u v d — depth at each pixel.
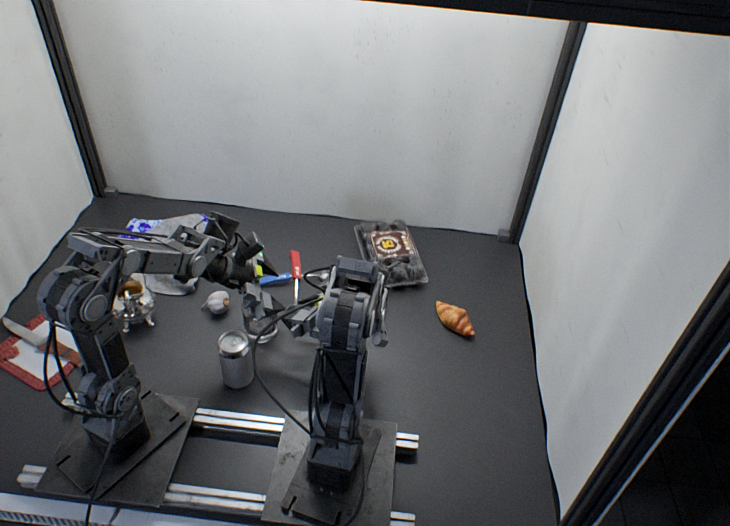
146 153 1.637
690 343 0.631
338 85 1.447
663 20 0.408
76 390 1.226
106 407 0.975
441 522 1.066
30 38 1.356
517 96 1.417
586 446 1.003
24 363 1.265
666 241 0.783
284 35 1.375
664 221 0.793
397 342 1.378
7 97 1.303
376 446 1.121
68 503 1.053
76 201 1.637
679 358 0.651
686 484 2.120
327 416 0.967
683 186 0.751
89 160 1.642
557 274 1.283
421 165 1.573
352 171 1.608
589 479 0.872
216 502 1.037
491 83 1.405
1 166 1.305
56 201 1.533
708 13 0.409
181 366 1.289
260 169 1.632
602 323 0.980
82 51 1.455
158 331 1.358
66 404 1.166
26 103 1.364
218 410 1.212
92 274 0.866
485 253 1.640
